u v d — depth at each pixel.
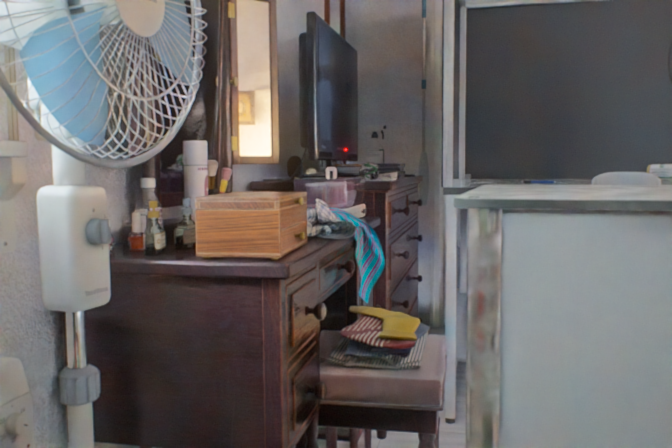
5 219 1.065
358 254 1.641
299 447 1.416
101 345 1.176
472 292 0.646
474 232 0.640
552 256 0.625
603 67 3.262
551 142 3.348
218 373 1.131
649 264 0.601
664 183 2.426
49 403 1.189
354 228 1.426
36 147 1.147
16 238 1.100
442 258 3.634
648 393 0.610
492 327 0.642
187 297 1.131
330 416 1.386
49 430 1.190
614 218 0.606
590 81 3.281
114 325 1.167
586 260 0.616
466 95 3.423
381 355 1.405
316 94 2.095
